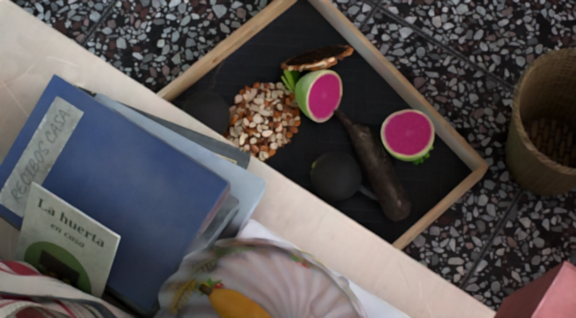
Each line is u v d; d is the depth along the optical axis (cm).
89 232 123.4
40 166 128.6
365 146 215.3
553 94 213.4
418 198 217.1
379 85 223.9
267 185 140.9
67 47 146.5
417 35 228.3
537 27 228.8
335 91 220.0
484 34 228.3
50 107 128.8
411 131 212.5
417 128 212.5
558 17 229.4
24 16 147.8
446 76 225.7
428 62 226.6
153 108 143.9
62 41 146.7
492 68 226.1
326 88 218.1
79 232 124.1
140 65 226.7
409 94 219.3
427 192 217.4
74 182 127.9
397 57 226.9
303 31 227.4
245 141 217.0
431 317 135.9
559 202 217.9
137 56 227.3
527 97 210.0
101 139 127.6
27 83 145.0
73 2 230.9
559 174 198.5
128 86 144.8
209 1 230.7
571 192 218.4
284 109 221.1
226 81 224.3
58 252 127.3
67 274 128.4
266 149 216.3
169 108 143.9
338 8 230.1
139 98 144.3
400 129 213.0
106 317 125.9
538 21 229.1
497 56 226.9
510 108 223.6
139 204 126.5
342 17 222.7
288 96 223.3
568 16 229.5
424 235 216.2
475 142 221.6
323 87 217.4
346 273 137.6
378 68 223.3
